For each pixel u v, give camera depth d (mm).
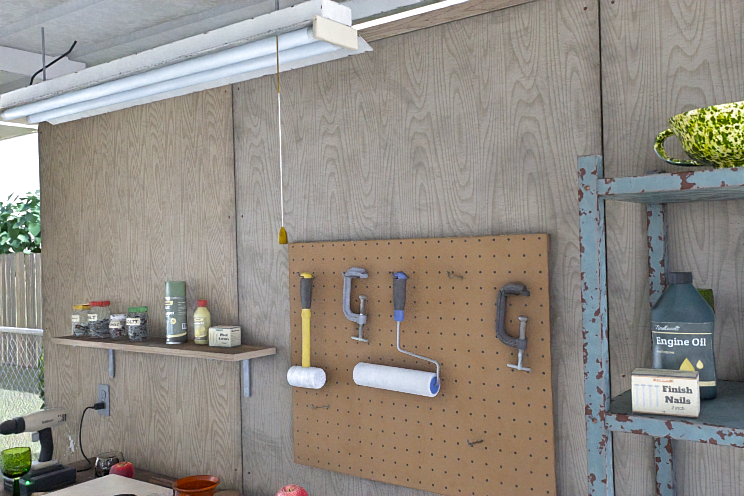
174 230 2485
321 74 2074
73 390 2875
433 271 1824
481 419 1747
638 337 1546
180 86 1738
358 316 1934
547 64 1662
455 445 1792
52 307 2961
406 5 1943
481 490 1750
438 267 1814
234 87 2294
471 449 1765
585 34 1608
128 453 2659
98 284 2763
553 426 1639
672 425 1124
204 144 2385
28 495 2336
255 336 2252
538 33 1674
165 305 2365
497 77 1738
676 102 1495
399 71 1910
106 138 2718
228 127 2314
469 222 1789
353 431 1987
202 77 1679
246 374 2264
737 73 1427
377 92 1954
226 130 2319
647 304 1534
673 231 1501
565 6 1635
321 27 1363
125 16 2274
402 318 1830
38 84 1982
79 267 2840
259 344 2241
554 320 1659
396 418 1899
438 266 1814
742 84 1422
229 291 2321
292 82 2143
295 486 1687
